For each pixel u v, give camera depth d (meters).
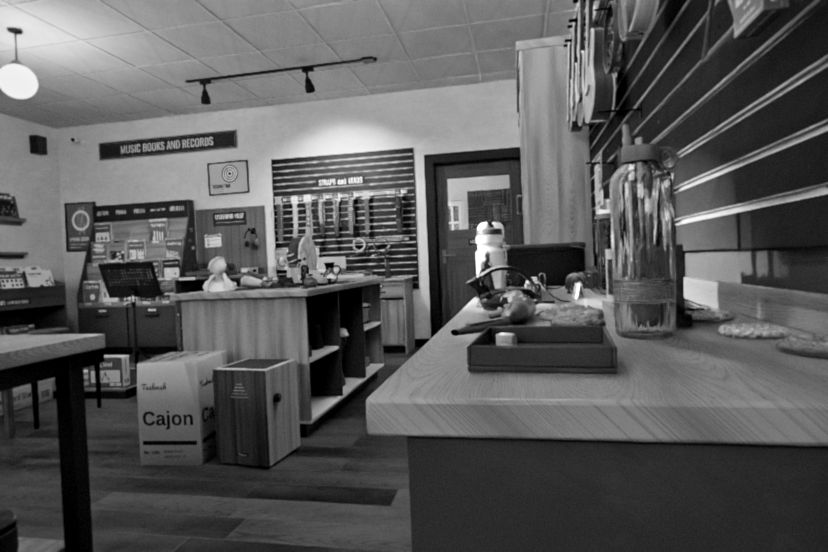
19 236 6.346
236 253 6.433
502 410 0.418
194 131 6.522
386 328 5.645
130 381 4.384
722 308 0.957
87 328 6.415
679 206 1.240
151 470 2.607
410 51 4.875
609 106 1.775
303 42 4.579
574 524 0.421
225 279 3.156
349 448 2.800
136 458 2.785
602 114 1.811
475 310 1.149
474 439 0.435
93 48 4.521
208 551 1.834
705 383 0.441
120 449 2.939
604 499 0.416
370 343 4.563
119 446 2.990
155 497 2.293
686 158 1.177
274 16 4.083
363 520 2.009
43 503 2.280
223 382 2.613
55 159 6.884
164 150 6.595
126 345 6.315
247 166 6.374
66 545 1.484
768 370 0.478
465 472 0.437
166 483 2.439
